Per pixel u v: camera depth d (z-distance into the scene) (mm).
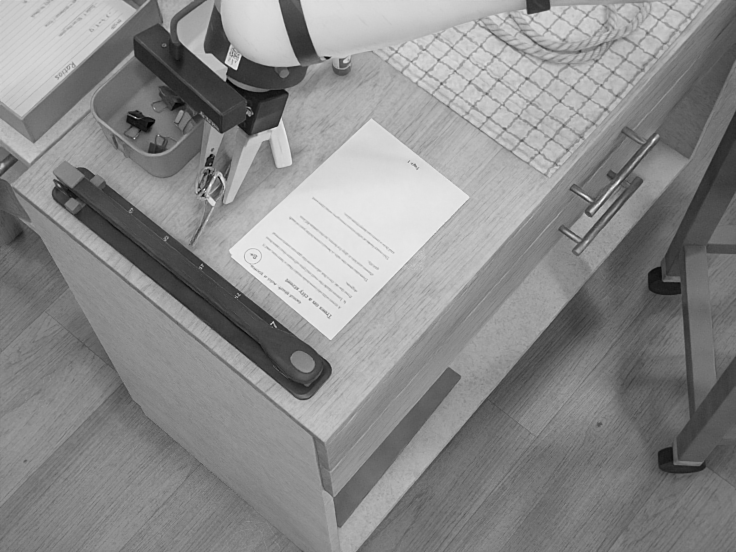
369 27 964
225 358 1248
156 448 2001
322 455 1272
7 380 2050
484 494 1965
